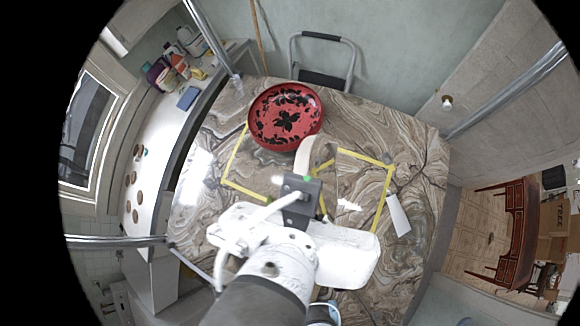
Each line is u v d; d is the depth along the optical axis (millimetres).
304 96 637
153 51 438
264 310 67
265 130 618
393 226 579
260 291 78
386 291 529
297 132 621
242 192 591
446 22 343
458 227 1436
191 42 566
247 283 82
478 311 572
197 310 832
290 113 641
